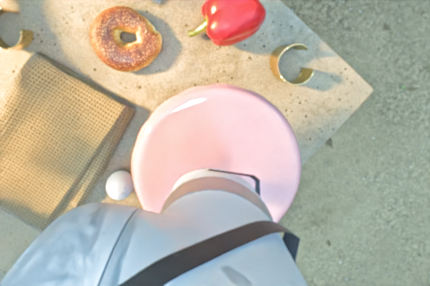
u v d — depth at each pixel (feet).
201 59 1.175
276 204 0.851
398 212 4.197
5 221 1.250
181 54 1.169
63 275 0.236
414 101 3.954
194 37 1.161
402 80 3.913
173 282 0.226
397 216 4.206
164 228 0.296
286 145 0.826
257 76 1.192
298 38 1.177
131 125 1.203
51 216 1.170
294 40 1.177
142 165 0.822
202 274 0.234
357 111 3.960
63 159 1.143
